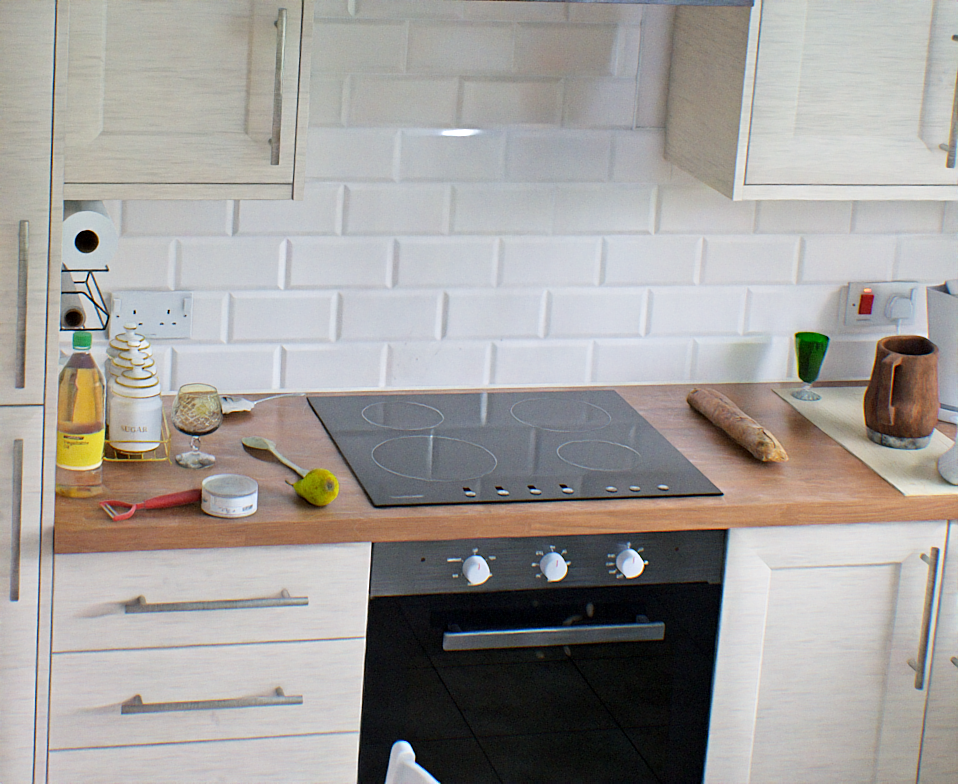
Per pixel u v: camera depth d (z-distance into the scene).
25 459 3.173
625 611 3.464
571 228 3.930
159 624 3.280
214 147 3.407
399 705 3.406
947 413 3.911
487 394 3.903
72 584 3.233
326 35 3.743
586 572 3.436
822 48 3.622
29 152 3.075
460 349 3.931
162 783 3.339
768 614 3.534
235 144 3.414
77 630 3.251
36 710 3.264
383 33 3.767
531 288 3.942
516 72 3.842
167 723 3.319
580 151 3.902
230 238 3.787
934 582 3.539
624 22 3.871
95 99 3.346
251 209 3.780
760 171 3.638
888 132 3.685
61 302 3.435
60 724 3.278
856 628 3.580
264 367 3.850
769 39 3.589
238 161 3.421
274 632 3.328
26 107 3.060
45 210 3.099
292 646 3.340
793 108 3.627
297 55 3.406
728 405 3.805
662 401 3.939
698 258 4.007
